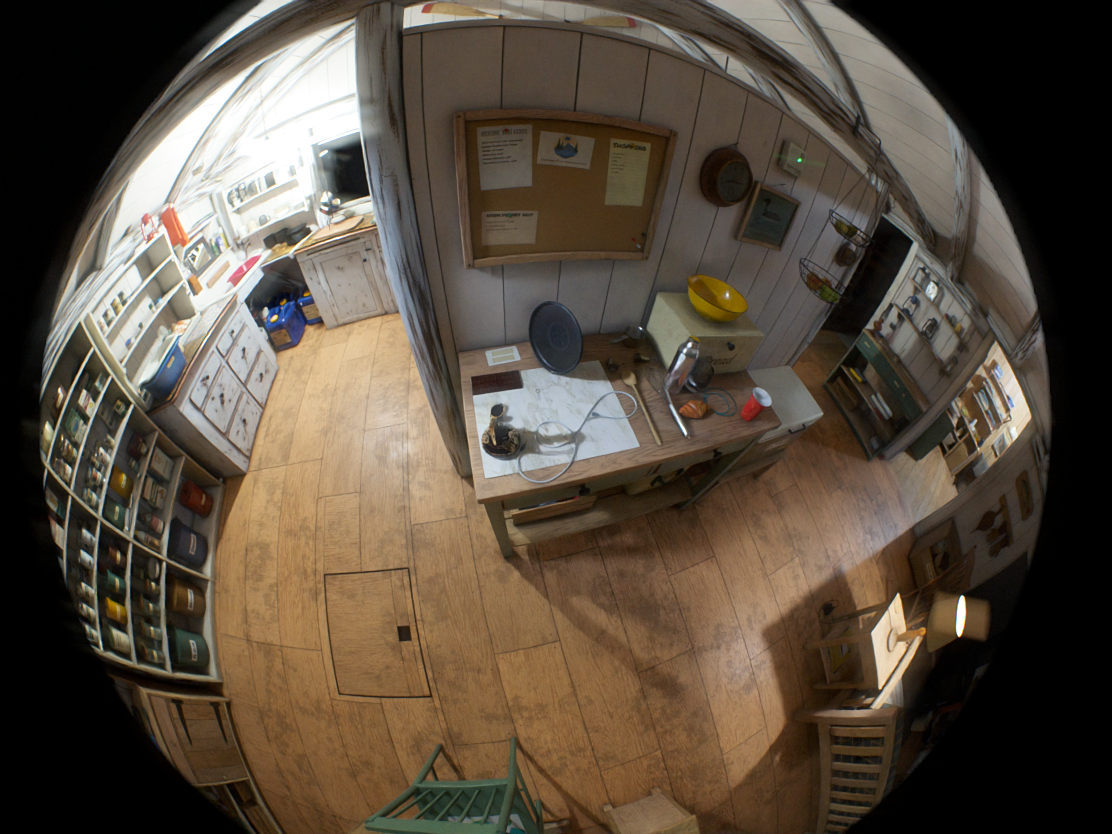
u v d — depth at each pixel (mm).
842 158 511
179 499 1118
